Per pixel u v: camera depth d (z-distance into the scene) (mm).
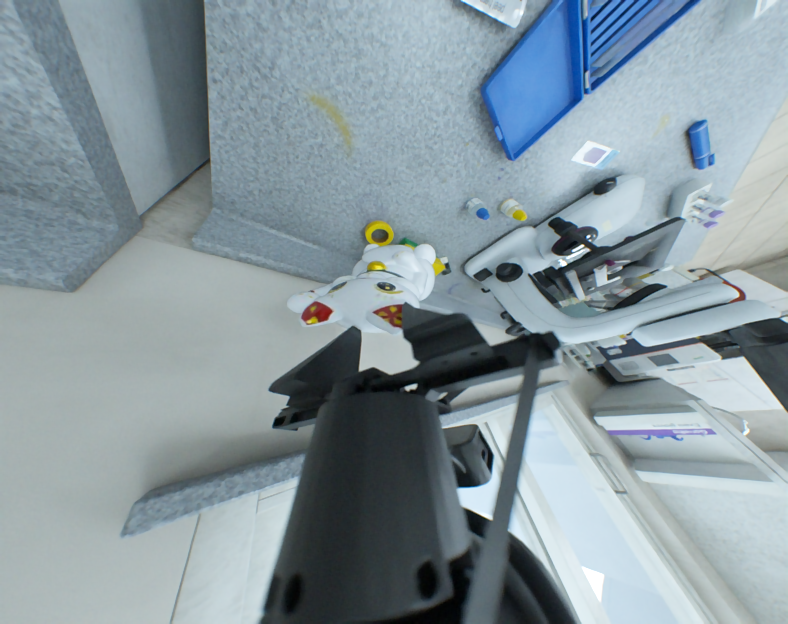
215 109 191
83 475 117
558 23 175
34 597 92
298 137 220
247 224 297
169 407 153
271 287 277
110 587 103
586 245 313
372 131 226
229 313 222
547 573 81
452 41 177
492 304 753
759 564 541
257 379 199
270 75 178
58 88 117
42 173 146
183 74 230
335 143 230
